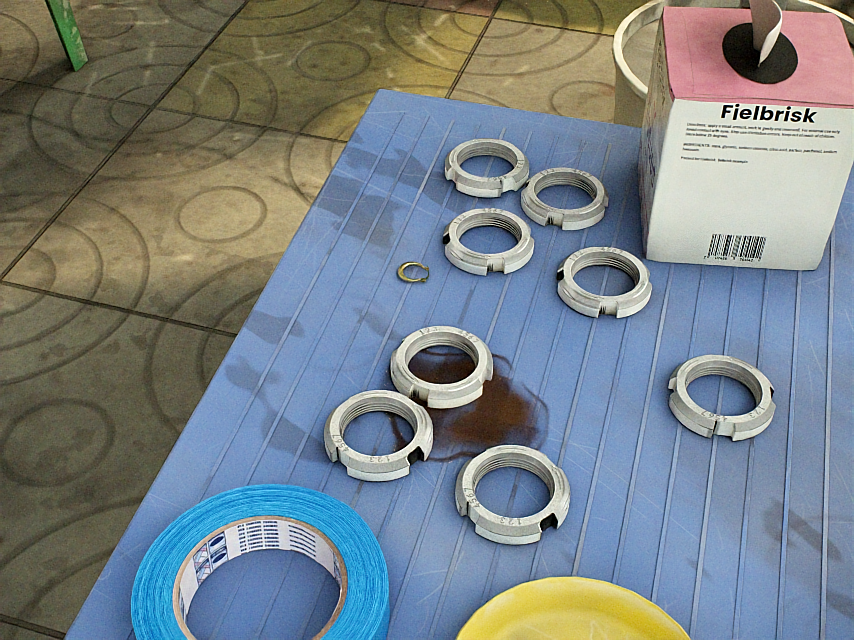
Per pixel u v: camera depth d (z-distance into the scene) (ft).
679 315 2.295
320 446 2.046
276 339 2.247
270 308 2.313
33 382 4.060
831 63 2.222
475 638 1.711
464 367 2.183
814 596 1.815
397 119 2.816
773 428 2.074
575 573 1.845
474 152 2.683
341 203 2.568
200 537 1.801
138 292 4.409
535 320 2.285
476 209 2.485
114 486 3.717
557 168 2.599
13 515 3.633
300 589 1.827
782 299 2.329
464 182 2.572
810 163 2.202
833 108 2.115
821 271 2.392
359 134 2.768
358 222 2.517
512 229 2.470
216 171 4.987
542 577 1.843
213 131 5.214
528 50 5.734
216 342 4.206
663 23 2.344
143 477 3.743
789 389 2.145
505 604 1.741
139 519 1.929
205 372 4.093
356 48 5.753
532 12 6.019
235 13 6.020
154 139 5.168
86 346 4.192
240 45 5.778
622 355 2.209
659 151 2.256
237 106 5.366
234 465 2.014
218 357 4.149
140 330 4.254
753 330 2.262
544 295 2.340
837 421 2.086
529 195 2.525
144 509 1.945
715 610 1.797
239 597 1.817
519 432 2.069
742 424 2.032
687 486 1.977
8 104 5.383
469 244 2.461
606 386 2.152
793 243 2.341
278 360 2.205
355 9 6.049
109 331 4.250
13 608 3.384
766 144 2.180
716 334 2.254
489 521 1.874
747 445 2.045
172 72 5.590
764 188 2.251
